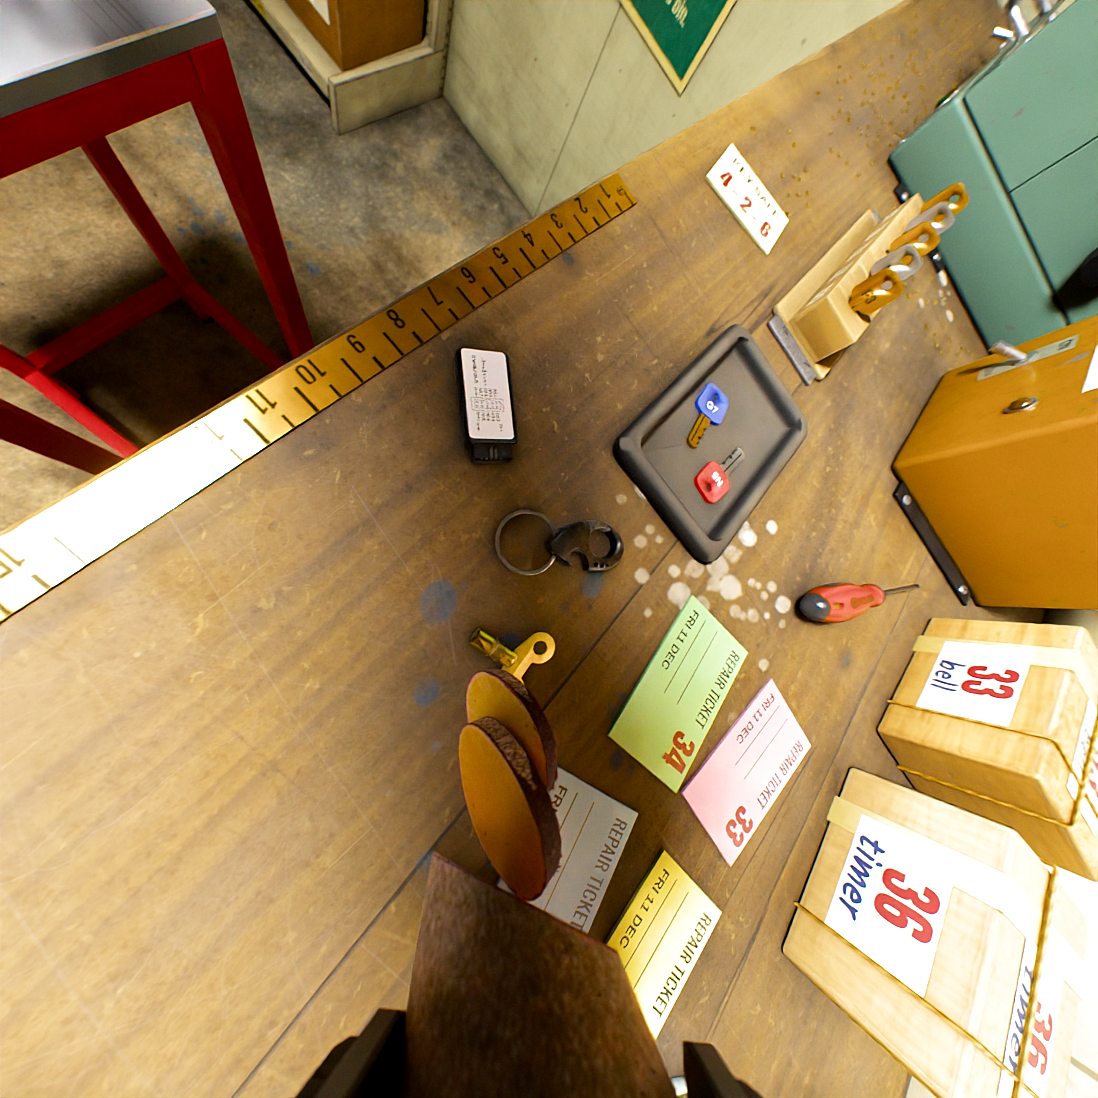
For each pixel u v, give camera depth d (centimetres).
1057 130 31.5
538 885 10.9
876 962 20.4
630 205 24.9
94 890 12.9
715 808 22.5
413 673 17.3
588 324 22.9
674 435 24.0
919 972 19.2
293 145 105.2
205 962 13.8
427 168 119.2
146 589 14.2
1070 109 30.5
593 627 21.0
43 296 83.0
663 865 20.9
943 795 27.9
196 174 96.0
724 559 25.0
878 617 30.6
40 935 12.4
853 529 30.5
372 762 16.4
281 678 15.5
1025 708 24.3
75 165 87.3
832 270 32.0
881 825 23.9
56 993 12.4
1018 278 37.8
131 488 14.2
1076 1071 23.7
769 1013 22.8
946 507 32.1
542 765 12.6
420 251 115.7
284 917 14.7
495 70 108.4
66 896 12.7
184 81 29.6
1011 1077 17.5
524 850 11.4
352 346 17.6
